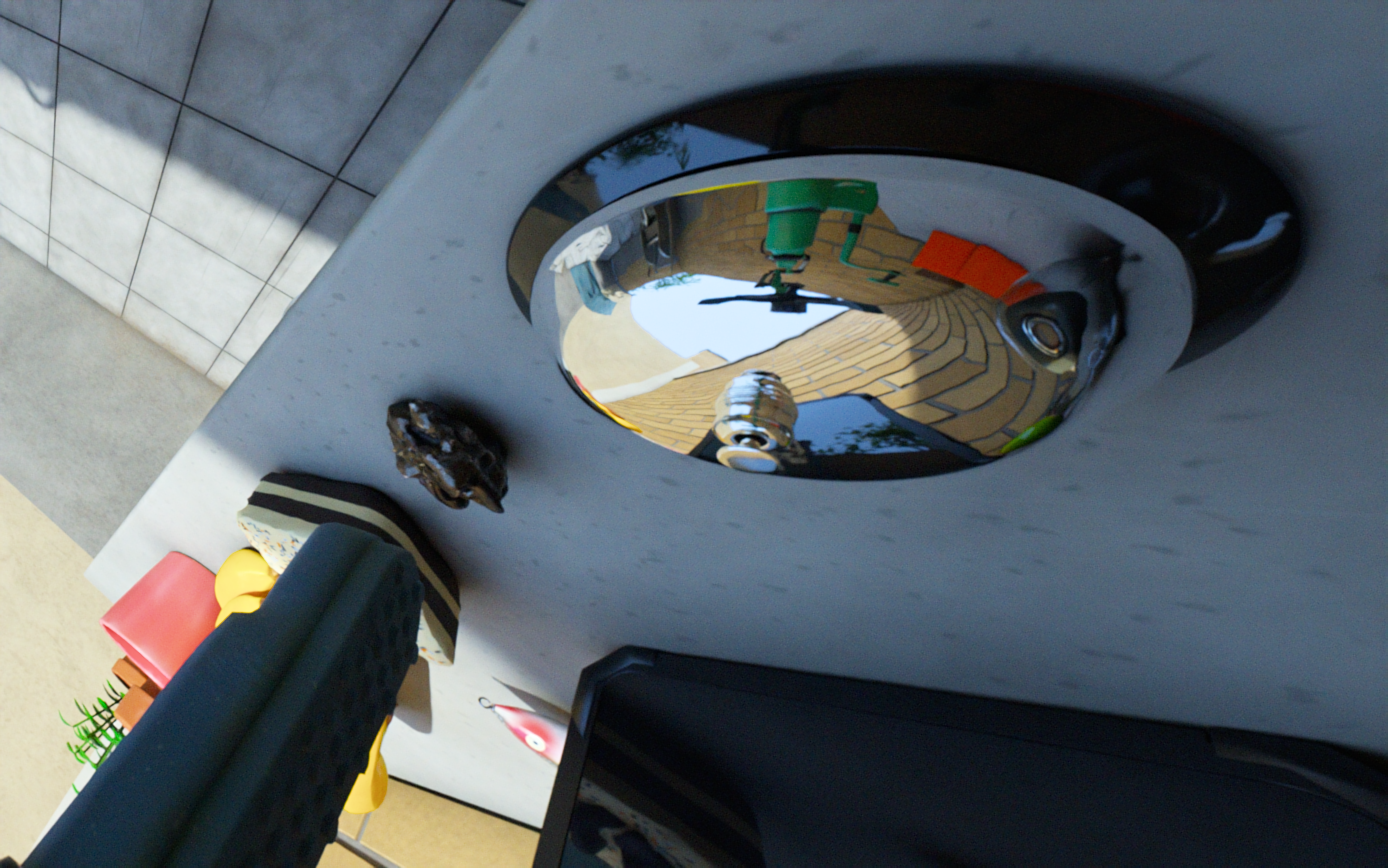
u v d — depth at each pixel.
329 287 0.189
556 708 0.261
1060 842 0.114
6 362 1.532
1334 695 0.097
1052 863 0.113
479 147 0.131
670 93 0.104
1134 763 0.114
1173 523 0.097
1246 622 0.098
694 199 0.095
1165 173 0.073
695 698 0.177
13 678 1.120
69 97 1.159
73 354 1.547
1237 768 0.105
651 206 0.101
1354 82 0.065
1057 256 0.072
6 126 1.379
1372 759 0.099
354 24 0.713
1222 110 0.071
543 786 0.321
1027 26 0.077
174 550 0.514
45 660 1.138
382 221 0.160
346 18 0.715
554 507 0.185
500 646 0.259
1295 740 0.103
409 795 0.483
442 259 0.155
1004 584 0.118
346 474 0.253
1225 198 0.072
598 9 0.103
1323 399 0.080
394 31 0.688
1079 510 0.103
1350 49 0.064
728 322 0.089
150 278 1.385
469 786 0.399
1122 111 0.073
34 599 1.201
